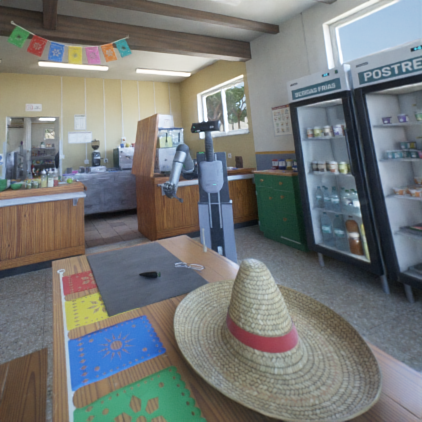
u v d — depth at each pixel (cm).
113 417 50.8
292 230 303.0
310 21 329.4
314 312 75.5
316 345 65.3
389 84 204.2
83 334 73.0
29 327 192.4
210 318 76.3
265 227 341.7
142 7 292.2
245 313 64.1
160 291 91.7
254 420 49.2
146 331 72.4
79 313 82.4
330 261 270.8
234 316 66.3
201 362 60.9
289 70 357.9
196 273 103.4
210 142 190.0
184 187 364.1
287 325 62.8
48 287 247.4
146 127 393.2
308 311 76.5
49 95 540.8
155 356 63.8
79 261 122.4
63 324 77.8
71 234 300.5
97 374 60.0
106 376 59.3
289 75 357.9
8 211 280.4
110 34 336.4
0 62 460.3
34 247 284.7
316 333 69.4
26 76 529.3
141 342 68.5
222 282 90.3
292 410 50.5
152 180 353.3
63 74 546.3
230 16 341.0
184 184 326.4
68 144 540.8
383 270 211.5
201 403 52.4
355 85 226.4
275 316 62.4
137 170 397.4
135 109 608.9
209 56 403.7
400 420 48.9
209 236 195.3
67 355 66.0
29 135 1087.6
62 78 556.0
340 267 257.6
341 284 227.6
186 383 56.6
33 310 212.6
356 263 224.7
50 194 297.3
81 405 53.5
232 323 66.2
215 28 374.3
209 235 195.4
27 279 266.6
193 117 597.6
